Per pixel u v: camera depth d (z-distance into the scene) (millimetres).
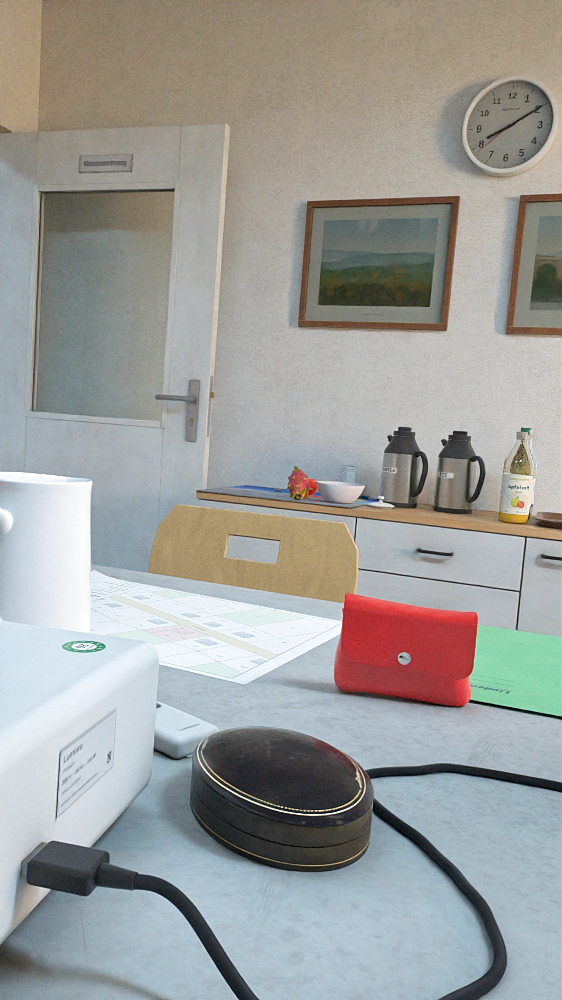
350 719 682
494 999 358
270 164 2978
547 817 533
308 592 1419
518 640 985
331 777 477
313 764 488
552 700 765
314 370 2964
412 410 2841
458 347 2770
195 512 1509
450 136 2740
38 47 3294
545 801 556
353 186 2870
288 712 687
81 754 394
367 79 2830
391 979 365
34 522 679
